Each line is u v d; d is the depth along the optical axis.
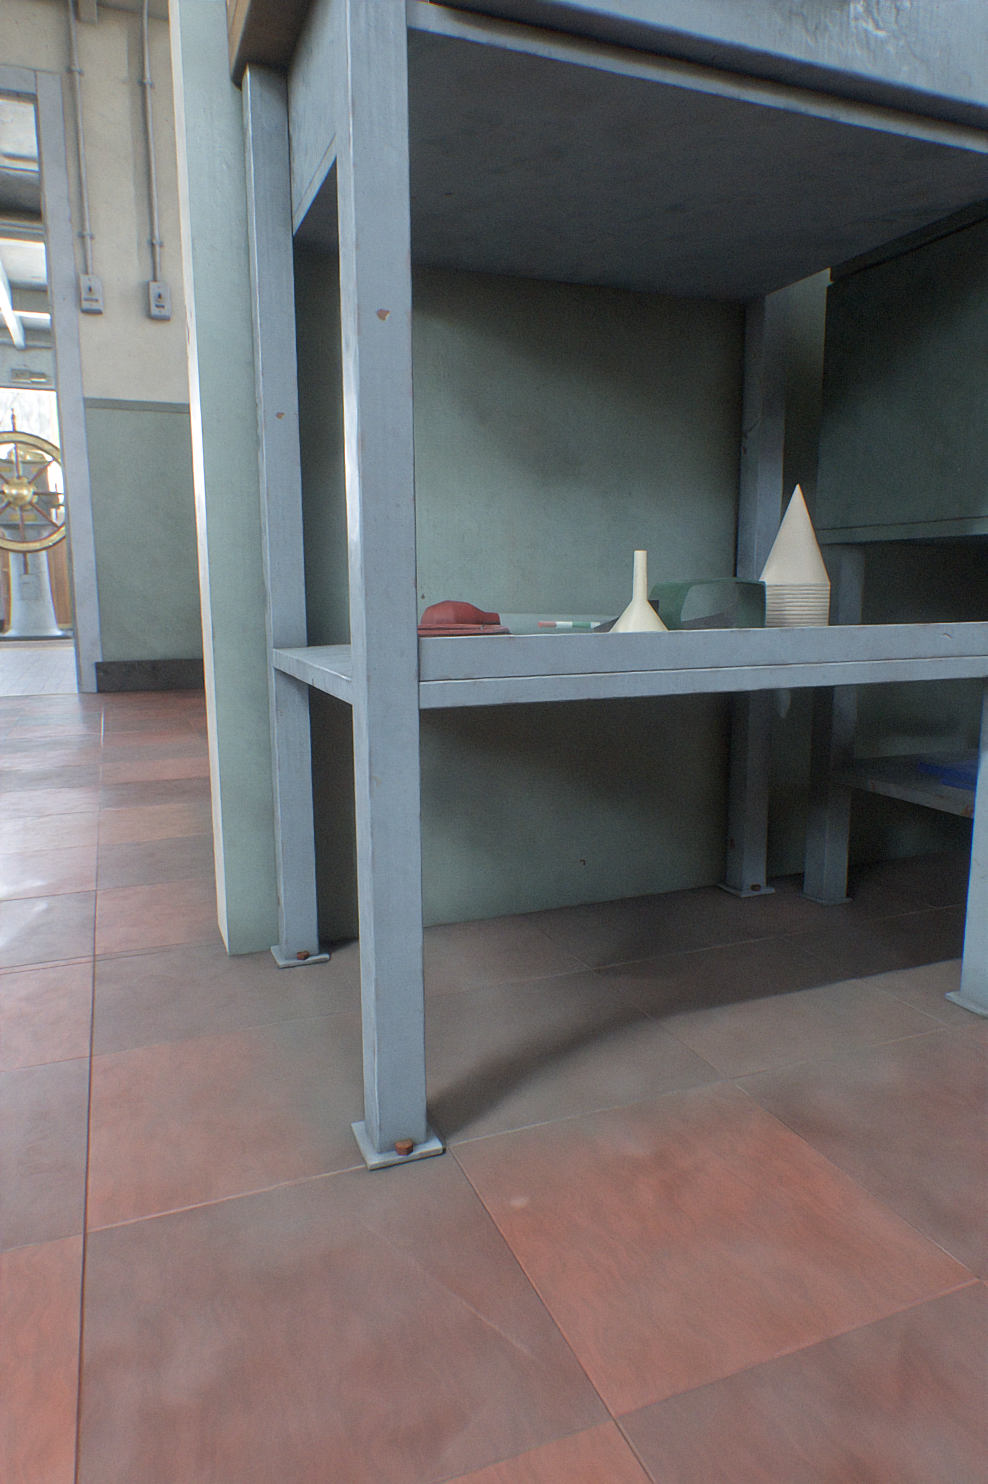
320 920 1.007
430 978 0.918
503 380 0.995
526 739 1.066
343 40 0.527
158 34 3.171
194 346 0.901
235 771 0.951
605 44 0.579
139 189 3.216
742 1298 0.506
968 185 0.755
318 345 0.921
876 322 0.978
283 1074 0.740
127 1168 0.622
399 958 0.611
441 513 0.991
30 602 6.640
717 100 0.619
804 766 1.219
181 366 3.345
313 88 0.748
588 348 1.025
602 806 1.116
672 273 0.966
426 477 0.980
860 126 0.656
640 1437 0.424
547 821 1.091
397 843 0.599
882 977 0.914
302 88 0.784
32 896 1.167
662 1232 0.558
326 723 0.978
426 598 0.998
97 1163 0.627
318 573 0.953
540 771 1.078
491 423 0.997
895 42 0.631
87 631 3.349
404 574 0.576
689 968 0.938
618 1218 0.570
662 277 0.979
